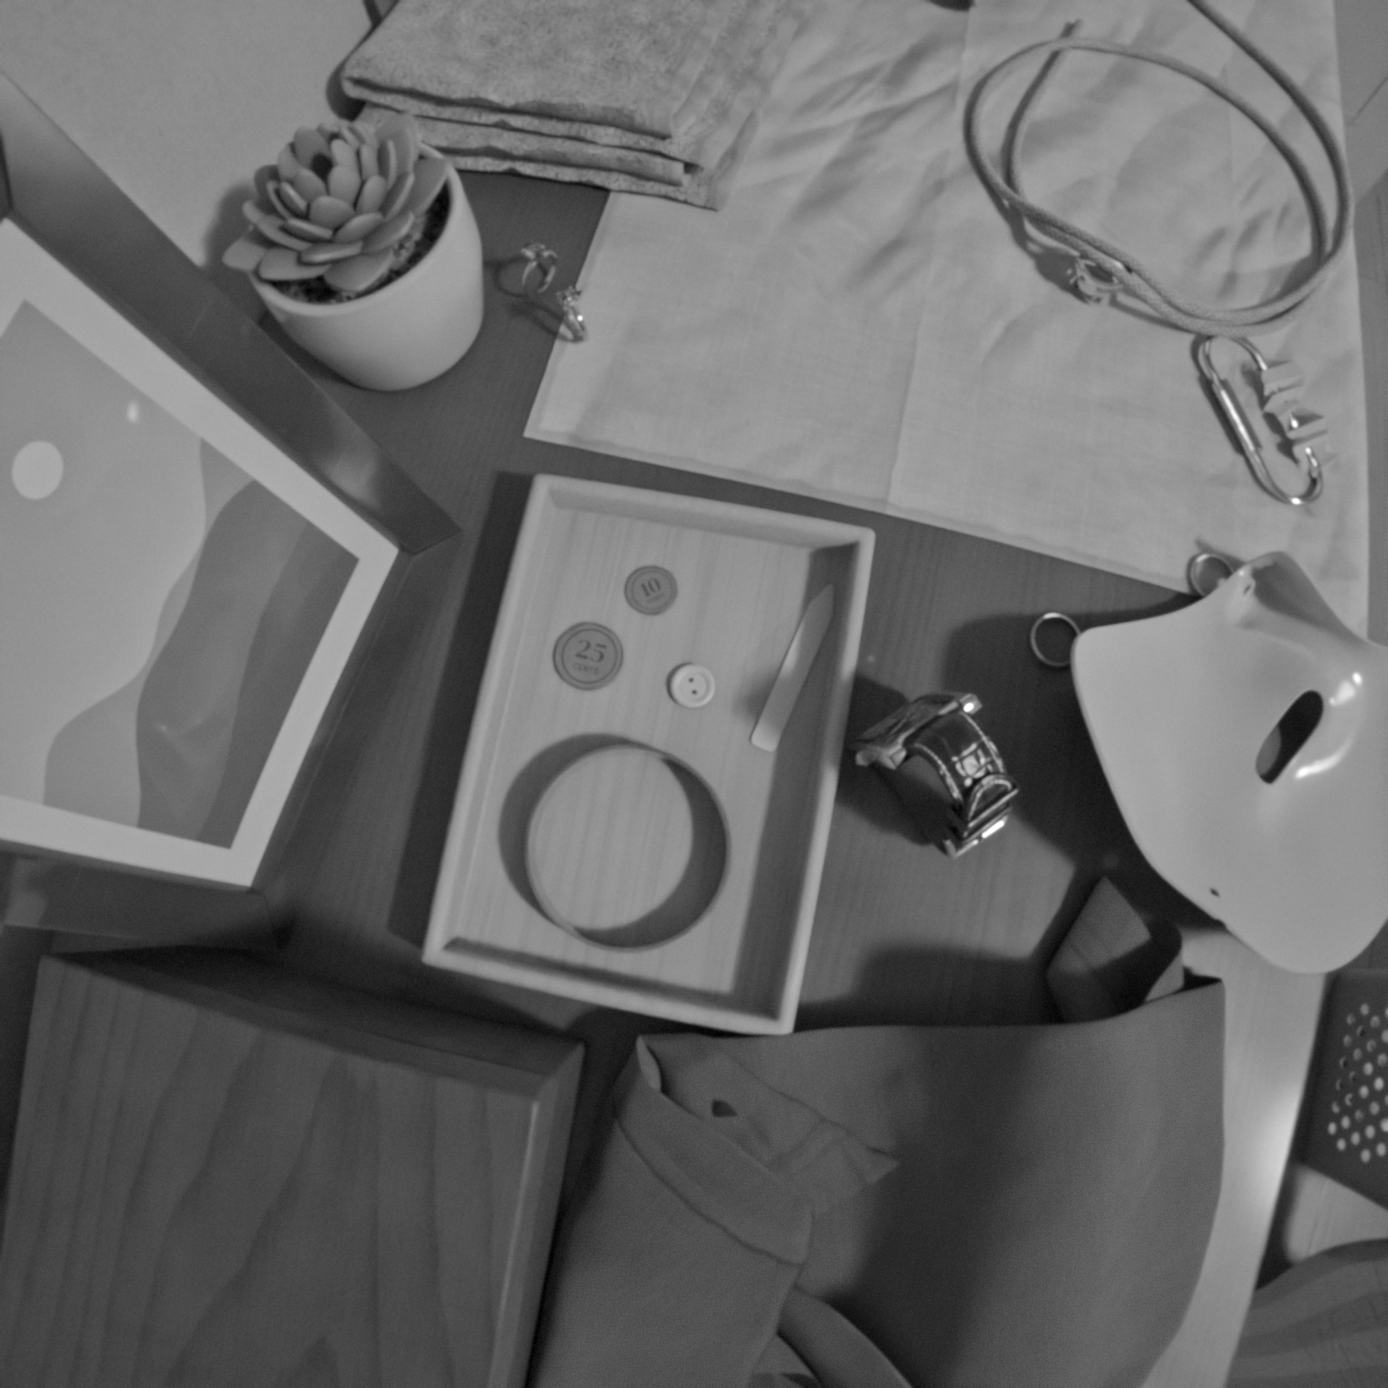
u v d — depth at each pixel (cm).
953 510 31.9
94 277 16.1
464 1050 23.5
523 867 29.5
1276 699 29.0
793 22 35.1
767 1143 25.6
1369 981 96.0
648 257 34.4
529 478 32.7
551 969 28.7
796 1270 24.1
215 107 28.6
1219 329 32.2
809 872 27.7
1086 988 27.4
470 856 29.5
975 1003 28.6
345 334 28.2
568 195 35.3
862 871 29.6
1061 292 33.7
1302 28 36.8
